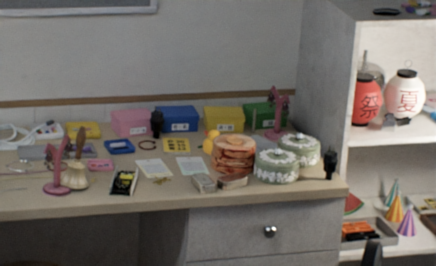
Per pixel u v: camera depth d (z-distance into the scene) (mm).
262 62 3715
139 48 3580
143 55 3592
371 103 3510
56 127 3559
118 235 3760
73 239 3720
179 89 3668
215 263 3286
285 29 3696
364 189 3984
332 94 3493
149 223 3636
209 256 3272
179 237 3307
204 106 3665
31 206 3062
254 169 3318
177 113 3595
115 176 3223
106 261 3783
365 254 2301
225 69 3687
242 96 3734
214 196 3191
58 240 3706
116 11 3500
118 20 3528
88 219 3709
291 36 3710
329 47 3497
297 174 3310
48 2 3437
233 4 3615
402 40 3815
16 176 3227
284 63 3738
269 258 3331
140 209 3140
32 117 3561
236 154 3300
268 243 3311
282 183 3282
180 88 3667
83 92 3581
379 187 3998
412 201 3987
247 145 3327
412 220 3745
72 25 3493
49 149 3076
